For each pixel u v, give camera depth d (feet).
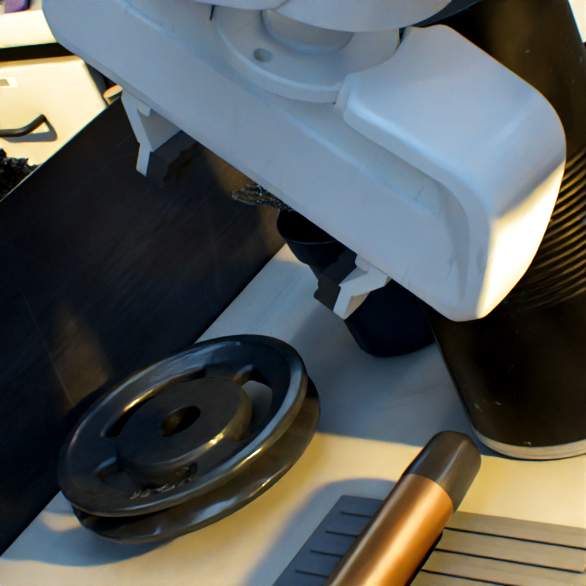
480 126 1.594
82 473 2.356
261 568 2.179
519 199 1.601
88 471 2.359
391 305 2.433
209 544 2.276
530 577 1.924
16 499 2.509
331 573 2.084
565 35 1.898
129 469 2.325
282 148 1.740
